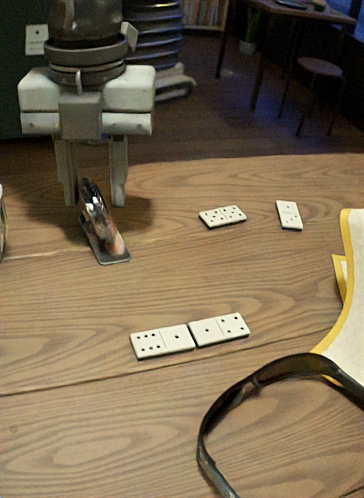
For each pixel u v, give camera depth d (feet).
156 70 9.978
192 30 14.837
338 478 1.071
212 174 2.049
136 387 1.216
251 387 1.260
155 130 9.456
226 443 1.124
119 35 1.325
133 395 1.196
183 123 9.851
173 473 1.046
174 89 11.212
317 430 1.176
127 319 1.386
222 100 11.079
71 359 1.252
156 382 1.236
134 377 1.239
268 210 1.901
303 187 2.075
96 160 8.319
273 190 2.019
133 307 1.424
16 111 7.648
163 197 1.871
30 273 1.469
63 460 1.031
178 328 1.351
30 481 0.975
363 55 10.400
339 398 1.261
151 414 1.161
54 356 1.251
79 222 1.689
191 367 1.287
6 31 6.721
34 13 6.700
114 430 1.112
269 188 2.027
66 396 1.164
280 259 1.681
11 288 1.411
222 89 11.627
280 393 1.255
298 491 1.038
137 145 8.898
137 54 9.367
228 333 1.361
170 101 10.526
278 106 11.310
